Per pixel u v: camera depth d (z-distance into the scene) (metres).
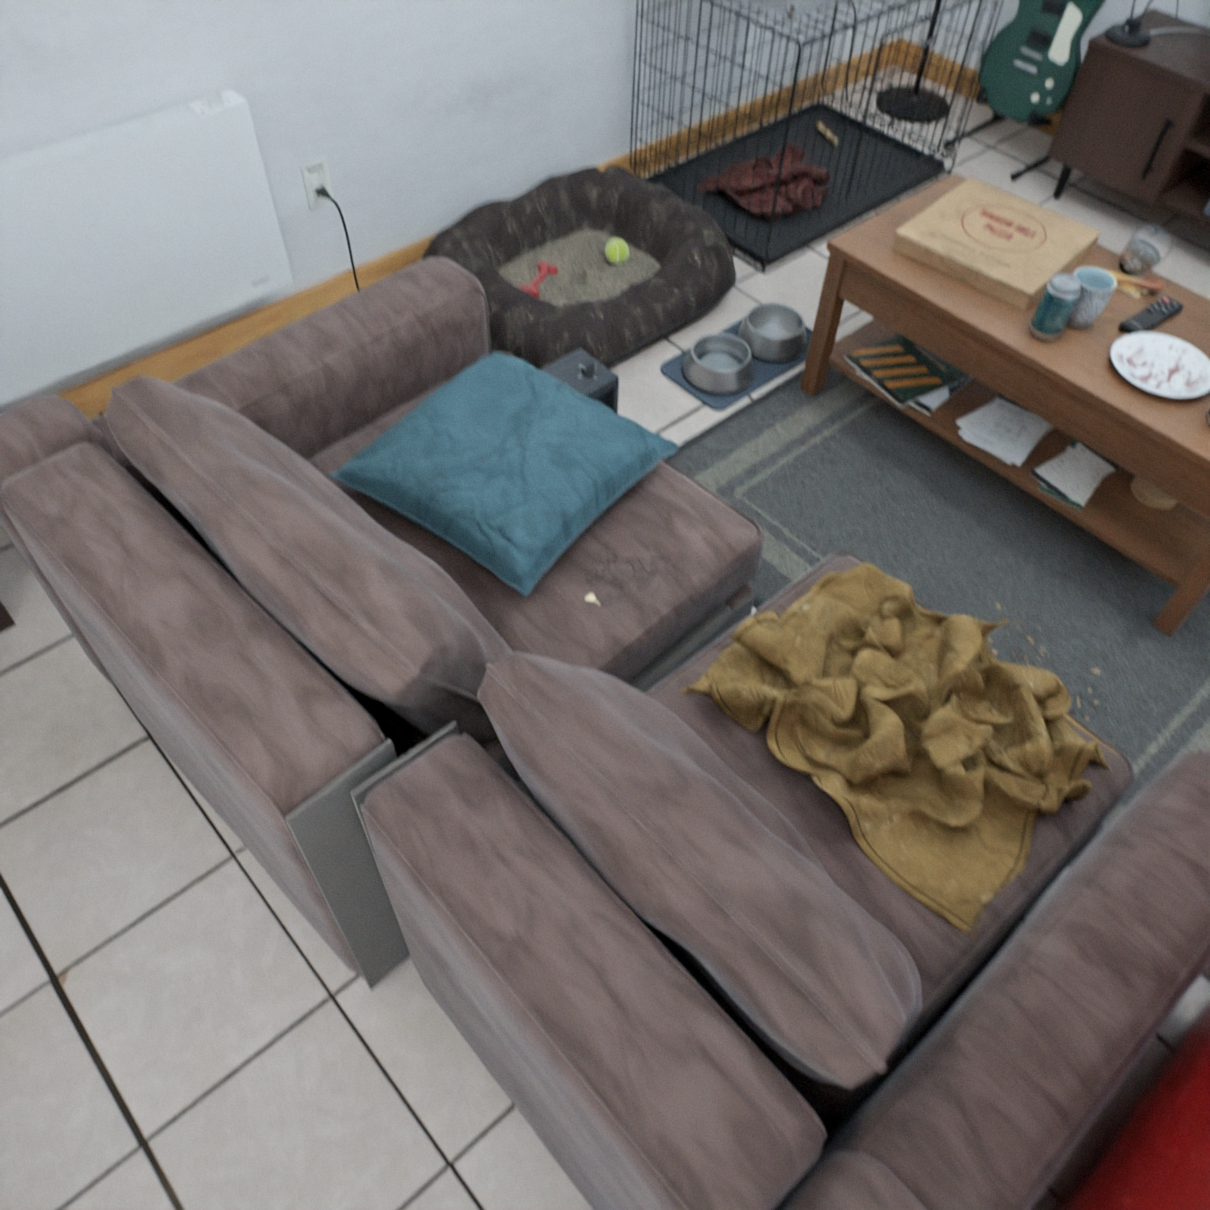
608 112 2.985
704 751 1.241
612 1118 0.938
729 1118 0.928
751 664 1.534
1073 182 3.297
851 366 2.473
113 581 1.296
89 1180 1.440
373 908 1.407
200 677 1.209
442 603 1.256
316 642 1.221
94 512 1.369
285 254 2.435
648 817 1.054
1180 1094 1.081
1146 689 2.032
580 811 1.076
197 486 1.334
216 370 1.716
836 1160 0.951
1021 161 3.374
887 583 1.590
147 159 2.081
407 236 2.761
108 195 2.072
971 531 2.290
